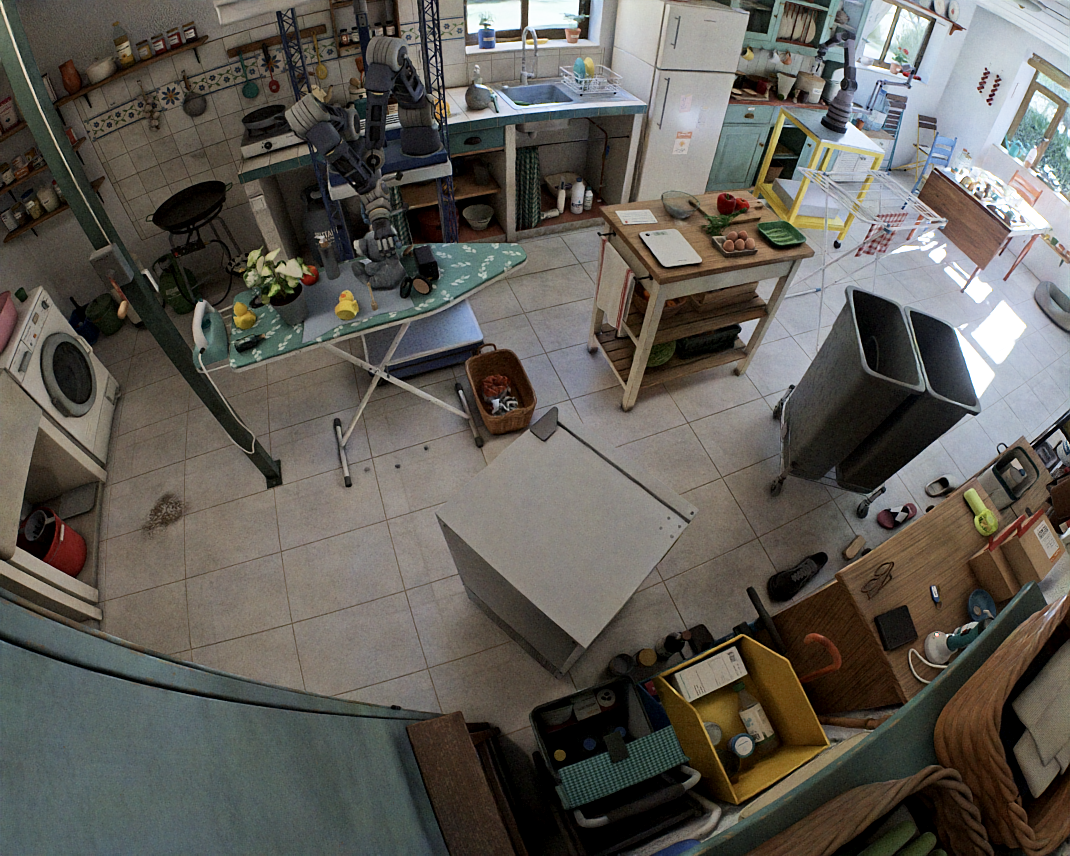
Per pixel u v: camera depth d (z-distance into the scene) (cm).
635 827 96.8
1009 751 29.2
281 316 143.3
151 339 266.2
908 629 98.1
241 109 224.9
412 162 157.4
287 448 224.3
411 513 208.2
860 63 341.4
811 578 193.6
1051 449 201.8
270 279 130.2
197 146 229.2
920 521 116.8
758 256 179.1
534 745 157.5
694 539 204.4
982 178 303.4
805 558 196.0
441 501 211.9
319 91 212.2
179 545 192.7
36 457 172.2
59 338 181.8
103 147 197.8
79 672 15.9
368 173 135.1
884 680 98.7
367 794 46.1
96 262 99.9
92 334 262.4
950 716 34.4
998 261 366.8
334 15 203.9
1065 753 25.1
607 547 113.5
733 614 185.6
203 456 219.7
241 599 181.8
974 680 37.0
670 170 305.3
